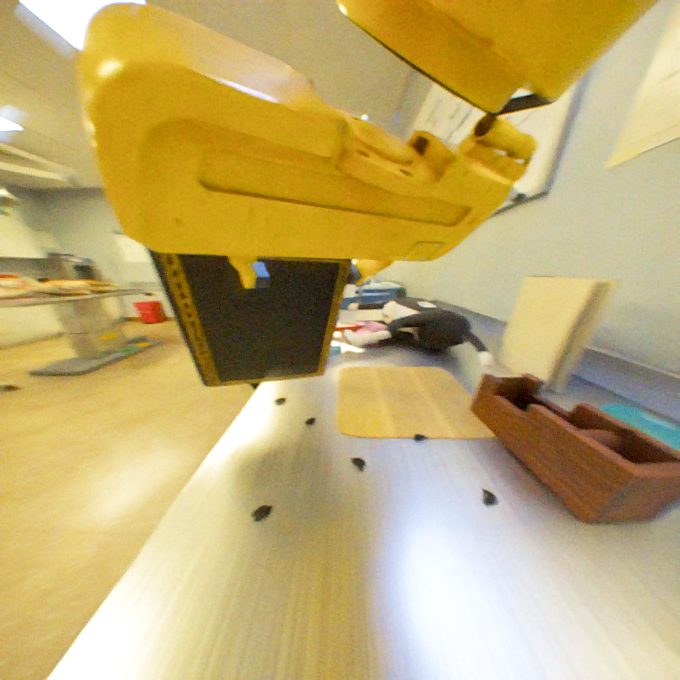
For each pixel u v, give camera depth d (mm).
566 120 450
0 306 1537
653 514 169
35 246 3256
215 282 171
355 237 131
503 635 122
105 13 56
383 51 1369
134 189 72
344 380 400
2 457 1148
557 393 352
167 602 136
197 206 87
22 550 758
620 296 375
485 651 117
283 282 185
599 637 121
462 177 111
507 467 224
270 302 196
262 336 223
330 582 144
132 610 133
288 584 143
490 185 122
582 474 173
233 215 95
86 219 3624
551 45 51
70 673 113
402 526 174
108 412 1506
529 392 269
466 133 813
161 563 155
